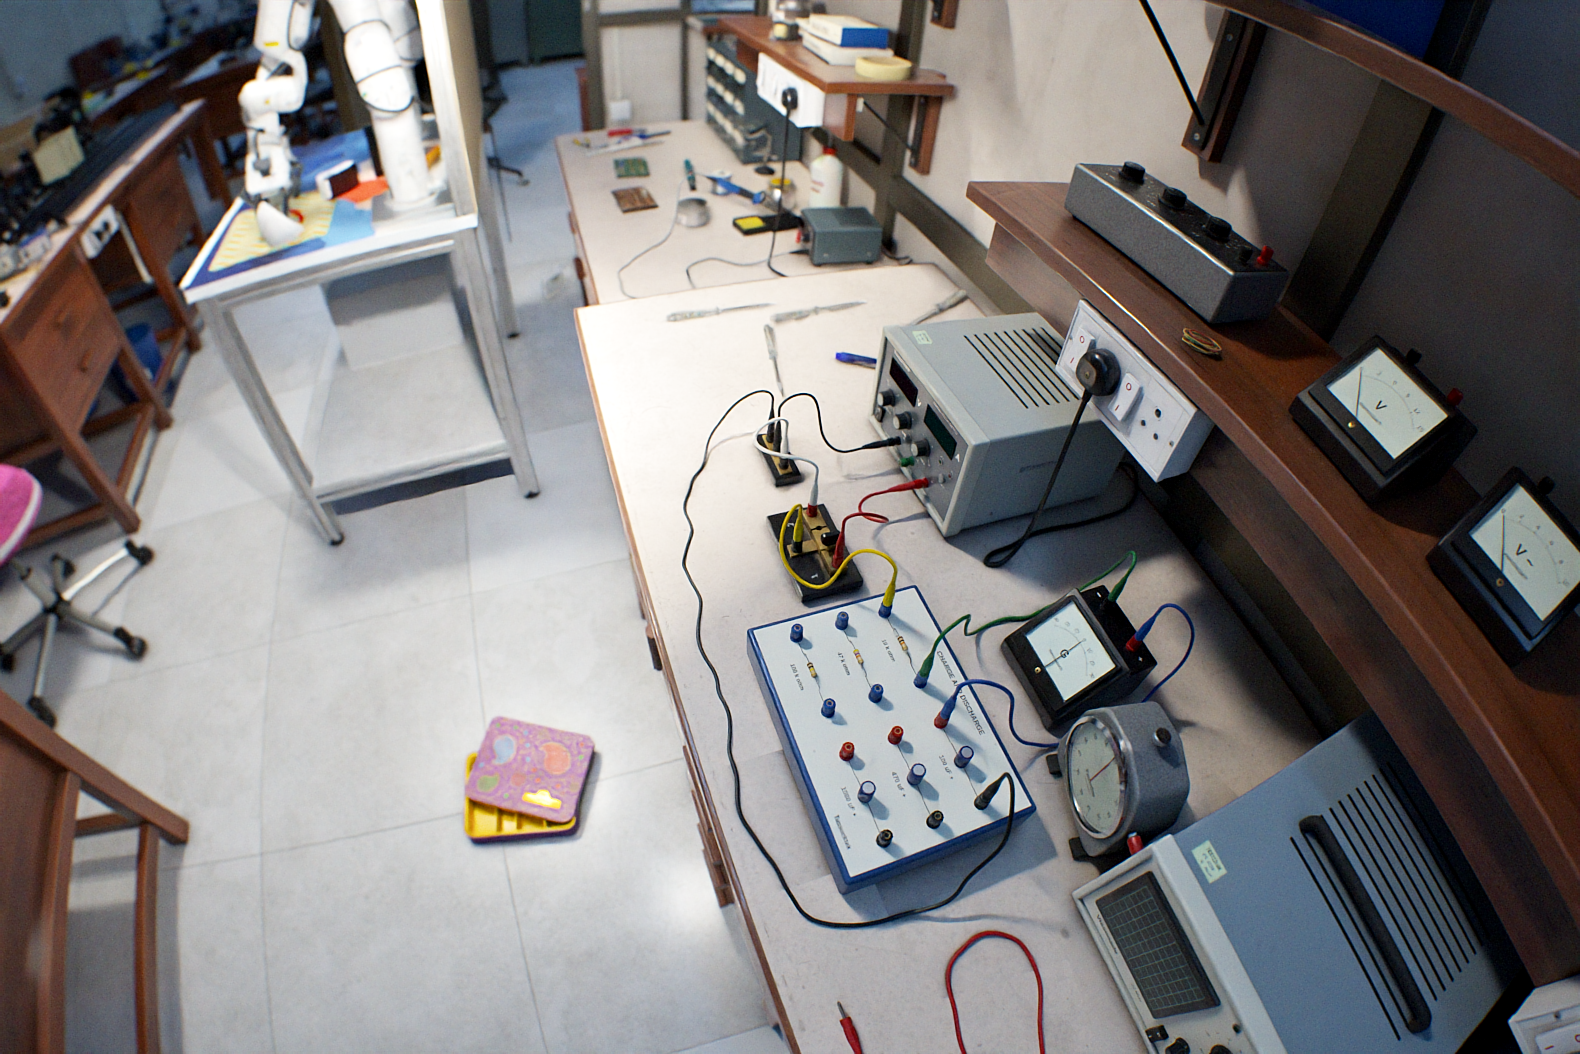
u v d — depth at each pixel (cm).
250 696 151.2
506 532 191.5
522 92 481.3
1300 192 60.1
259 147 116.9
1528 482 35.8
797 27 121.5
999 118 104.5
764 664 67.9
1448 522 44.5
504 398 172.5
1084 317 64.4
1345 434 45.7
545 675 164.2
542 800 139.5
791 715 64.5
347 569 179.2
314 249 123.7
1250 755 68.7
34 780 83.6
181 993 102.9
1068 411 79.1
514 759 144.8
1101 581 83.5
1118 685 67.5
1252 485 54.7
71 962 98.8
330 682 156.8
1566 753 30.8
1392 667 43.5
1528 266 39.1
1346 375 46.7
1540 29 29.5
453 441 180.2
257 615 166.6
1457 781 38.1
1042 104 93.9
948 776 61.4
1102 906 53.4
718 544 83.5
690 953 126.6
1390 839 45.9
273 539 183.8
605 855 138.1
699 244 145.8
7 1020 56.6
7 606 155.7
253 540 183.0
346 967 115.2
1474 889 42.1
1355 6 34.3
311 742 146.0
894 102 128.9
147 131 206.6
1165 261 60.7
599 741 154.7
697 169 175.4
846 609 72.5
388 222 128.8
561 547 189.4
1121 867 50.4
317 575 177.0
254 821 131.4
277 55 103.4
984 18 98.4
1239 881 44.4
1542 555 34.1
